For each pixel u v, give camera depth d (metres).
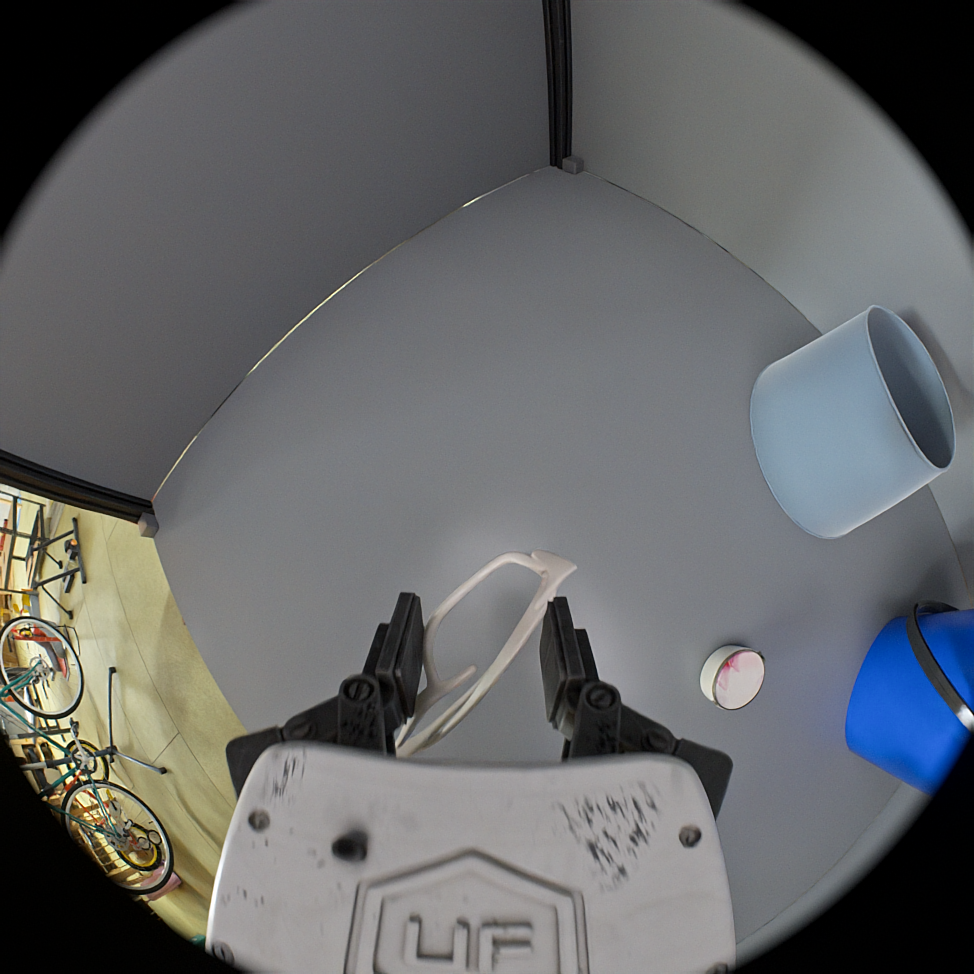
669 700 0.285
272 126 0.192
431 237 0.461
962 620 0.107
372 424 0.391
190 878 0.671
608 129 0.360
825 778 0.206
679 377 0.363
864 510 0.222
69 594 1.263
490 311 0.410
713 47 0.119
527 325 0.399
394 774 0.054
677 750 0.072
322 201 0.321
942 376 0.175
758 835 0.204
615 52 0.210
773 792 0.223
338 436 0.393
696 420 0.349
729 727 0.265
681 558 0.319
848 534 0.290
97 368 0.228
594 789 0.050
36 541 1.323
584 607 0.320
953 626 0.117
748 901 0.153
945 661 0.104
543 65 0.276
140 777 0.902
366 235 0.411
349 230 0.385
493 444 0.368
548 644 0.117
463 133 0.348
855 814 0.156
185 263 0.249
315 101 0.196
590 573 0.327
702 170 0.316
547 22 0.190
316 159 0.265
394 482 0.371
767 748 0.246
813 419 0.242
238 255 0.297
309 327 0.444
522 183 0.480
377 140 0.290
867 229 0.172
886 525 0.278
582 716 0.081
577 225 0.438
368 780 0.051
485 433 0.372
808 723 0.242
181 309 0.286
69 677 1.113
